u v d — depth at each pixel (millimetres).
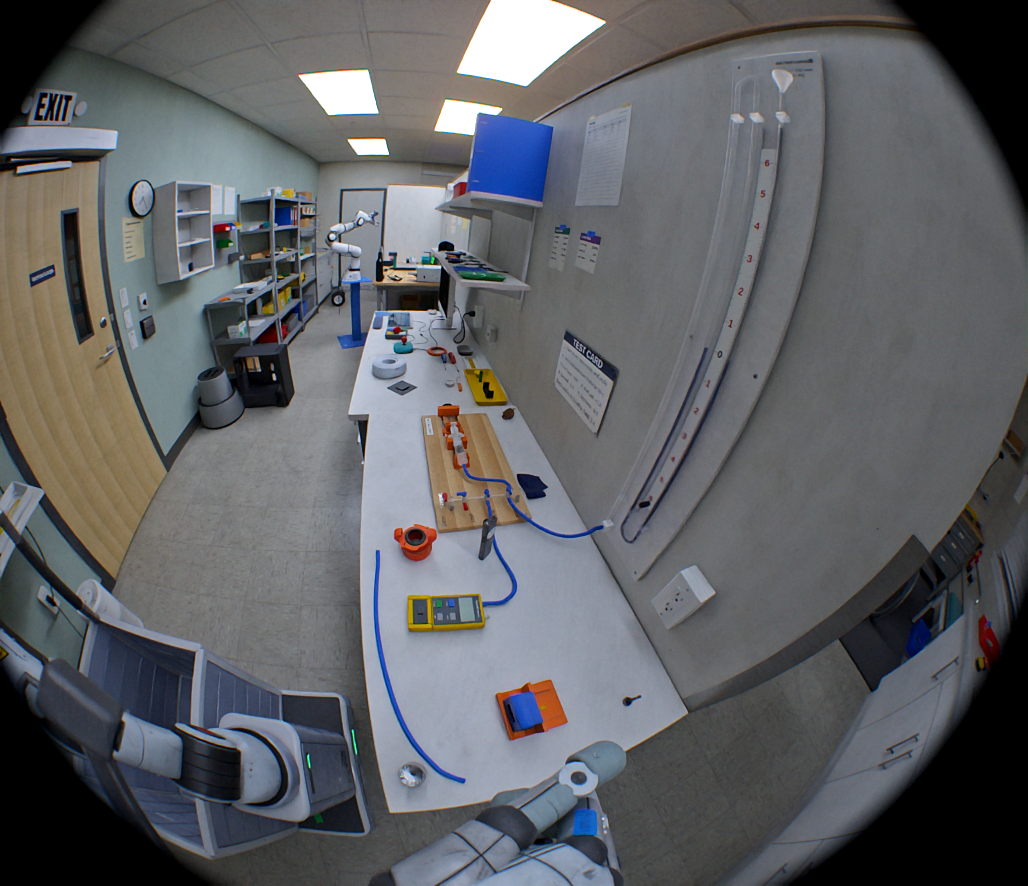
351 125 2582
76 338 572
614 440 712
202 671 321
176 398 1581
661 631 506
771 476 335
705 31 537
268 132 2206
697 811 324
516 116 2364
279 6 421
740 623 335
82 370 637
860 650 666
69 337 519
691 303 473
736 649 325
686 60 306
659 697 409
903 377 148
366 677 416
